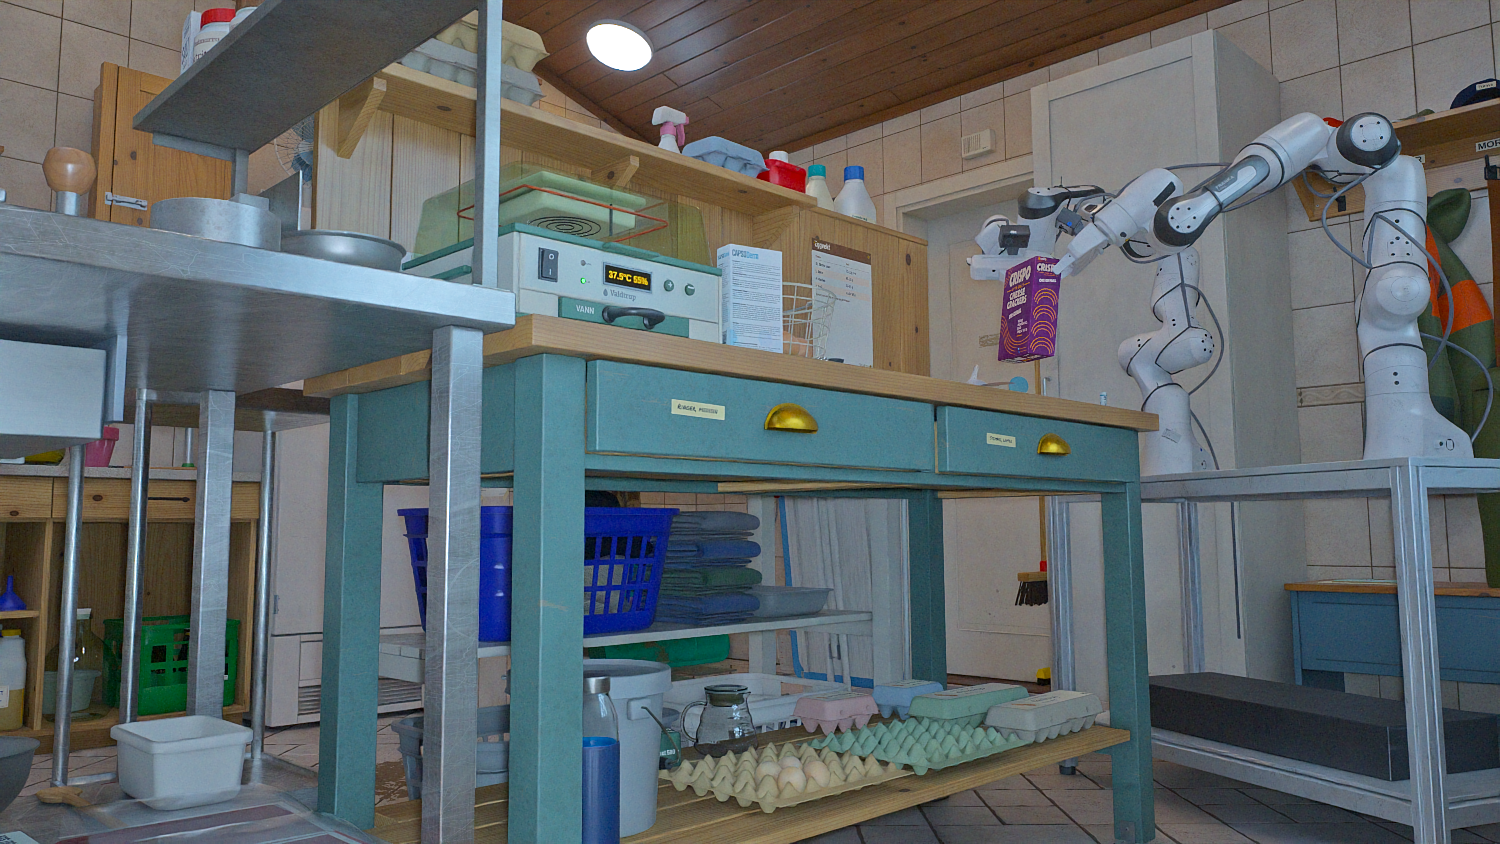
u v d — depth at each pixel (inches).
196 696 63.00
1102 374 136.19
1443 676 113.86
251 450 144.66
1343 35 138.91
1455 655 113.24
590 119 207.91
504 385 51.70
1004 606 176.42
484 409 52.82
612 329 49.86
